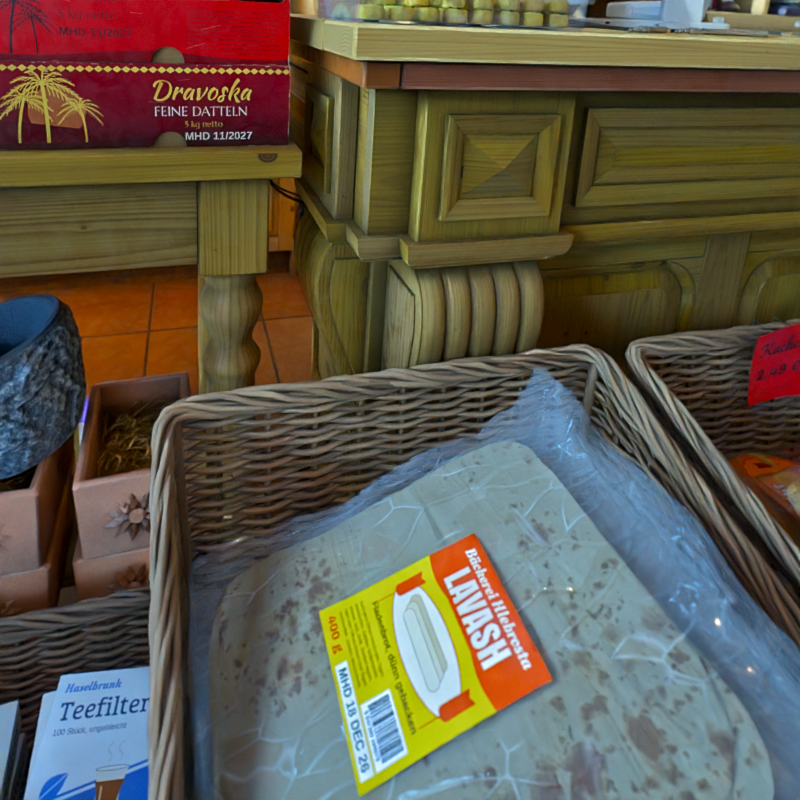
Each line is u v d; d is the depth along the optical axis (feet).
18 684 2.048
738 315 2.959
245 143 2.085
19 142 1.888
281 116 2.098
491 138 1.921
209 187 2.094
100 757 1.706
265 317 5.848
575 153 2.123
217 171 1.989
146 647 2.172
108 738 1.750
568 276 2.618
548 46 1.735
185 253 2.146
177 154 1.943
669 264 2.725
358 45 1.581
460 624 1.242
